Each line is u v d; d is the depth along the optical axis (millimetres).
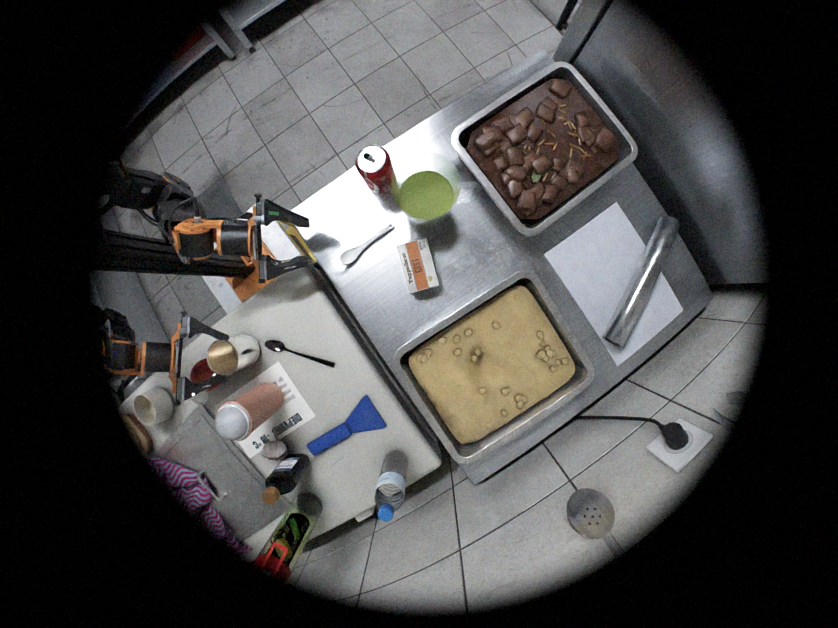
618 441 516
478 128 583
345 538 737
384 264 624
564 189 579
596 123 584
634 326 618
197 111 1560
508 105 595
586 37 565
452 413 566
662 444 433
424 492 750
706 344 565
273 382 649
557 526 433
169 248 660
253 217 502
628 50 494
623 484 426
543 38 1574
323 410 648
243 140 1552
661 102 507
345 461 643
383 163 524
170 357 482
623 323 574
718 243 570
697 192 554
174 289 1522
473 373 582
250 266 993
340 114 1556
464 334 578
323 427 646
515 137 571
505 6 1582
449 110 637
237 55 1573
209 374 589
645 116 562
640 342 617
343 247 626
